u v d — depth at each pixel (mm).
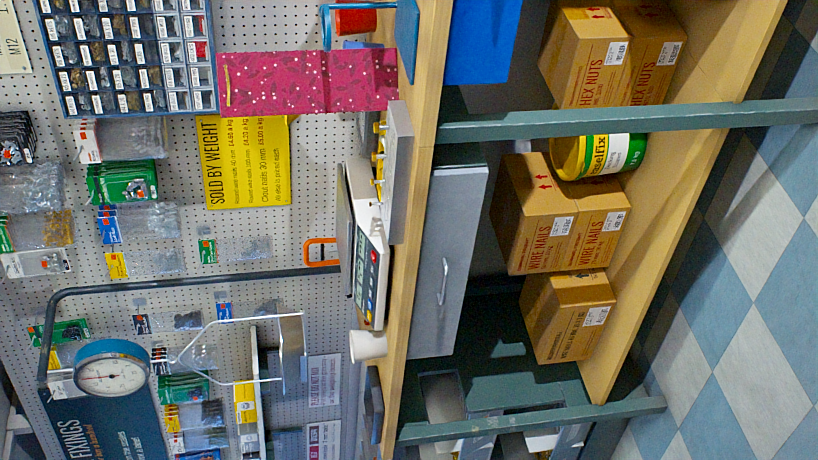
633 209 2212
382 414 2260
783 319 1970
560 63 1949
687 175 1926
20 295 2511
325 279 2731
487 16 1406
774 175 1963
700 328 2346
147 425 3121
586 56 1872
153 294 2622
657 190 2074
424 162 1590
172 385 2830
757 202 2037
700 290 2330
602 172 2145
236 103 1644
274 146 2282
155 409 3072
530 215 2167
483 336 2800
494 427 2458
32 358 2731
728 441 2246
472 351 2753
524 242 2243
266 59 1642
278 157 2312
